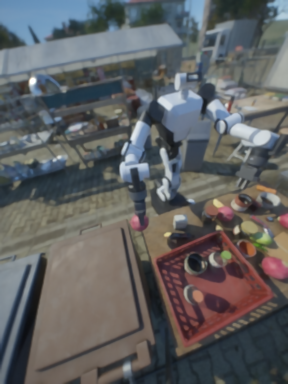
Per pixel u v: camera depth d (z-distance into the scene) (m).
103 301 0.507
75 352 0.420
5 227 1.941
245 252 0.650
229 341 0.937
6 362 0.431
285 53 3.257
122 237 0.684
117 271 0.575
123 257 0.612
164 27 7.168
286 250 0.623
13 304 0.534
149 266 1.351
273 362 0.845
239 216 0.789
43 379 0.398
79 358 0.422
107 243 0.669
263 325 0.969
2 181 2.361
